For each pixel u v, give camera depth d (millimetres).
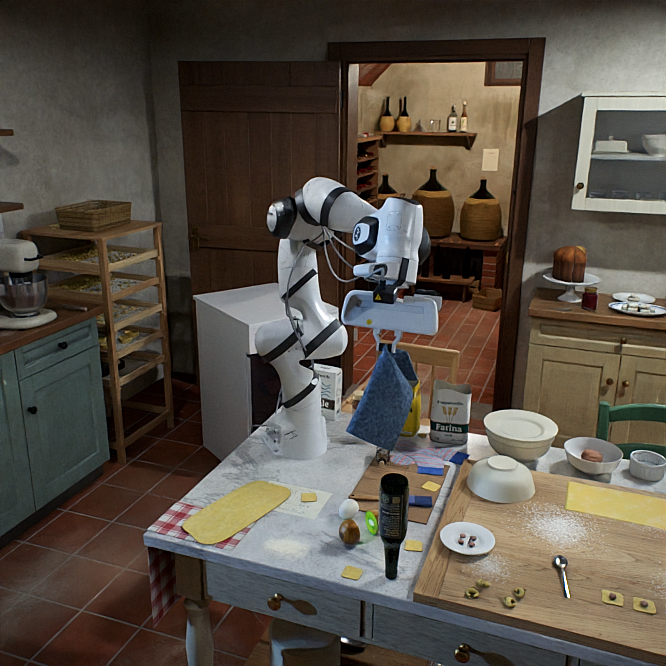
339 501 1773
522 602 1392
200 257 4392
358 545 1600
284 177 4103
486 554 1533
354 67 4061
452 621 1403
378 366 1451
